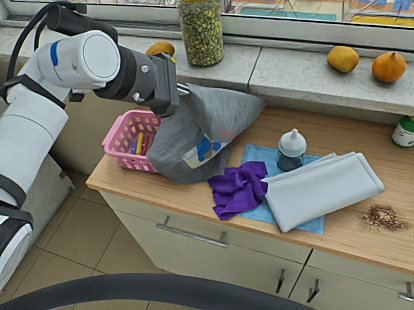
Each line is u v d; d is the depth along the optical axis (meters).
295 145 0.655
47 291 0.093
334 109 0.817
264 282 0.964
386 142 0.750
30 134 0.333
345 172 0.631
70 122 1.370
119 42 0.921
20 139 0.326
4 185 0.303
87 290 0.087
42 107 0.344
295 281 0.855
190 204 0.697
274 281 0.920
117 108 1.158
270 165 0.742
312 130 0.802
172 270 1.280
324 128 0.802
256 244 0.732
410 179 0.675
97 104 1.182
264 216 0.656
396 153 0.725
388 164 0.707
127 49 0.449
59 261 1.476
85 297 0.088
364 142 0.757
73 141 1.513
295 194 0.640
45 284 1.409
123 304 1.315
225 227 0.713
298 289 0.904
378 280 0.661
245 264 0.882
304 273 0.779
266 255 0.768
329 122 0.814
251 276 0.959
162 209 0.758
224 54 0.814
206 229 0.764
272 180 0.678
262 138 0.802
